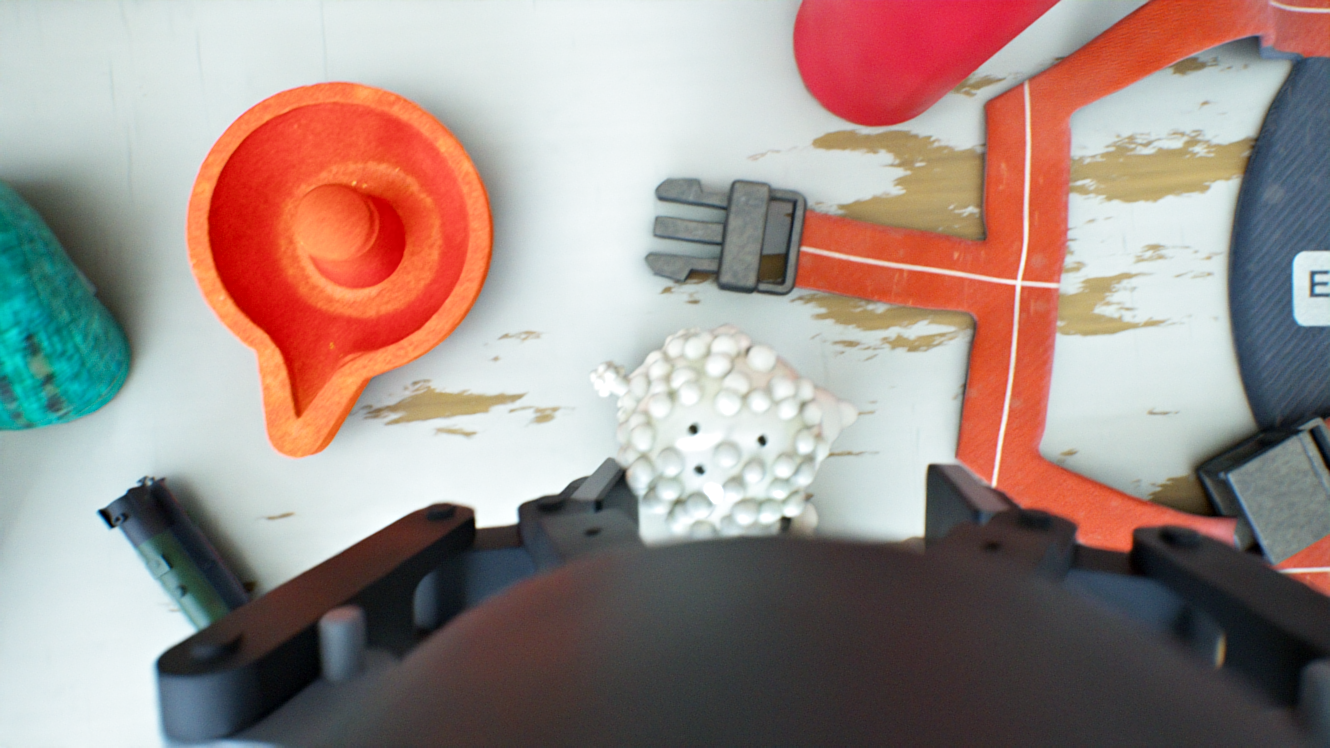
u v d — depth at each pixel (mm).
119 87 207
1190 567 96
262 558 209
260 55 210
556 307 216
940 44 168
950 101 225
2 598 203
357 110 195
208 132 208
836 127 222
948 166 225
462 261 198
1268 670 82
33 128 205
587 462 216
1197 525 214
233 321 189
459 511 126
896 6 163
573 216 216
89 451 205
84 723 204
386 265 200
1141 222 230
